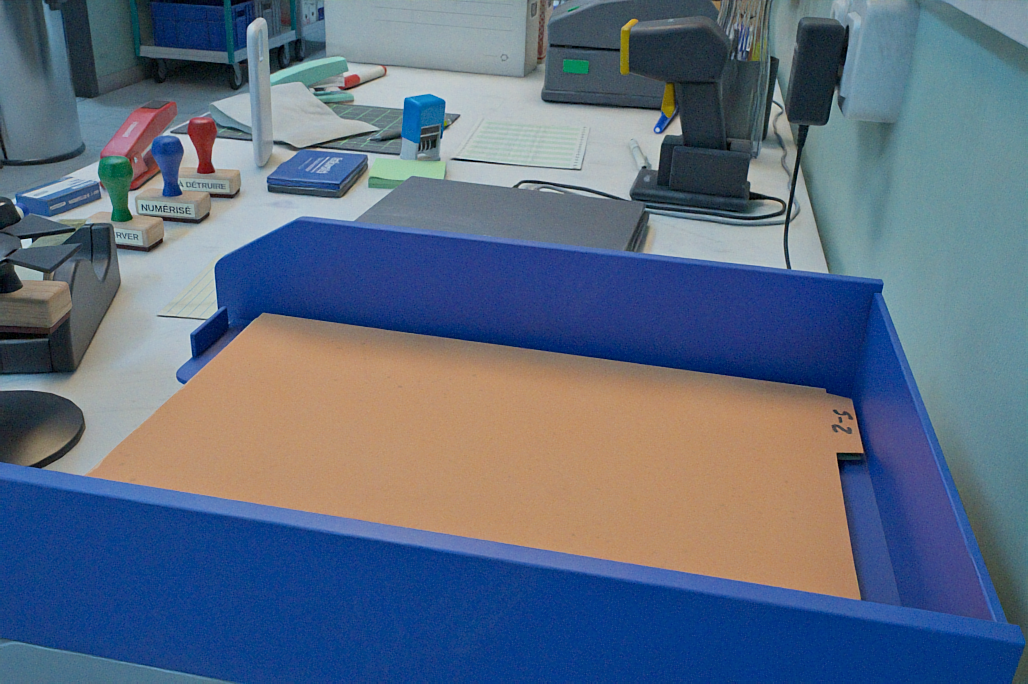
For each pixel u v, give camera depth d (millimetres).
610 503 387
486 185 953
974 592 276
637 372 490
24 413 553
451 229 833
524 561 266
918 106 626
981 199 469
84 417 572
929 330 532
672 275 483
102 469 392
